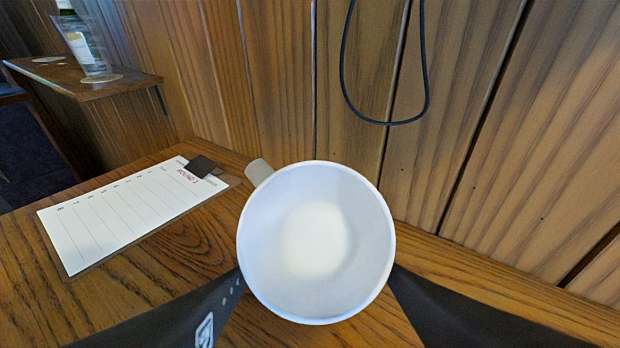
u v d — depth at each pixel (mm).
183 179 559
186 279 360
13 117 1163
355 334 298
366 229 179
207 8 492
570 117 263
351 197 176
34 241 421
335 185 173
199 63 591
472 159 339
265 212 167
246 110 571
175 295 340
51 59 957
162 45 646
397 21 314
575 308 321
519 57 264
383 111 380
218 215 469
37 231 439
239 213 473
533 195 317
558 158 285
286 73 454
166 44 634
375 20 328
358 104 399
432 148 363
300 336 297
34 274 369
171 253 398
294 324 308
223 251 400
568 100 258
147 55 716
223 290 107
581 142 267
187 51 596
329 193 191
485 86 292
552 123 274
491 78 286
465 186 362
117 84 648
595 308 321
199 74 612
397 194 437
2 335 300
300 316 120
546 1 235
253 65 492
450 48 295
